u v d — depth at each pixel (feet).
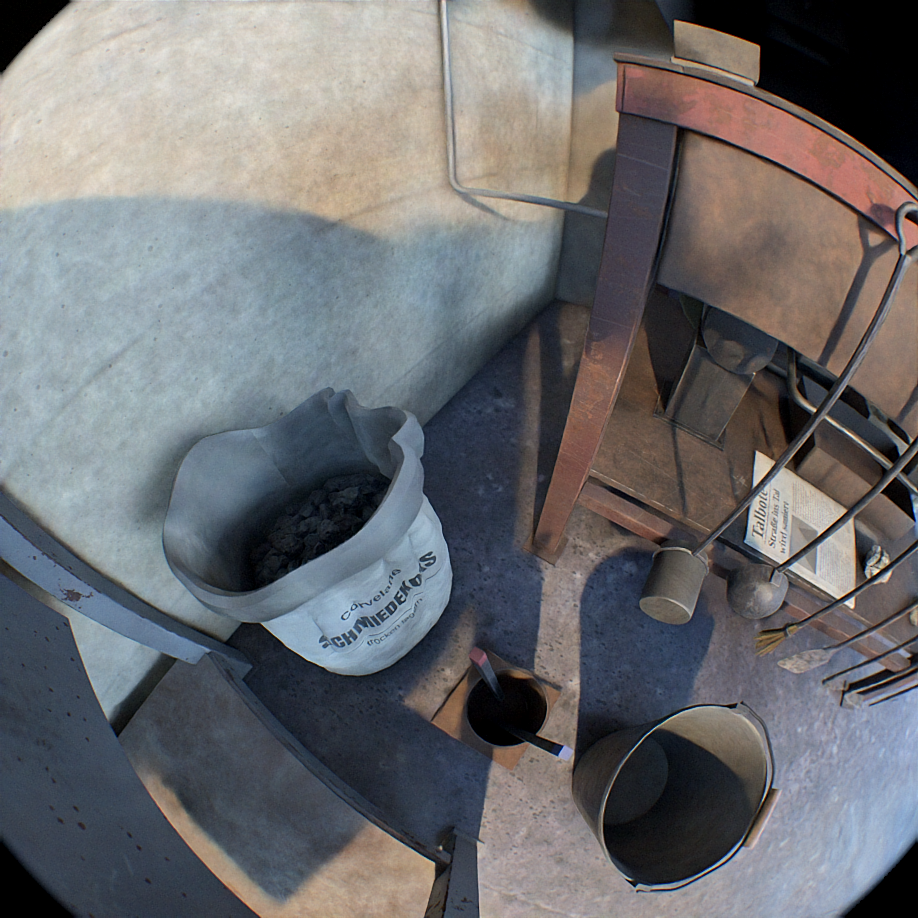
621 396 2.245
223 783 1.076
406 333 2.473
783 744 1.299
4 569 0.595
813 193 0.437
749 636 1.886
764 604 1.159
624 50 1.840
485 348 3.612
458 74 1.499
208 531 1.209
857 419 1.798
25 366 0.591
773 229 0.590
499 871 1.153
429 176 1.876
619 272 0.979
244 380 1.554
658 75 0.467
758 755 0.861
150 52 0.334
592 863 1.117
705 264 0.796
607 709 1.763
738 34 1.651
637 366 2.448
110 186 0.598
